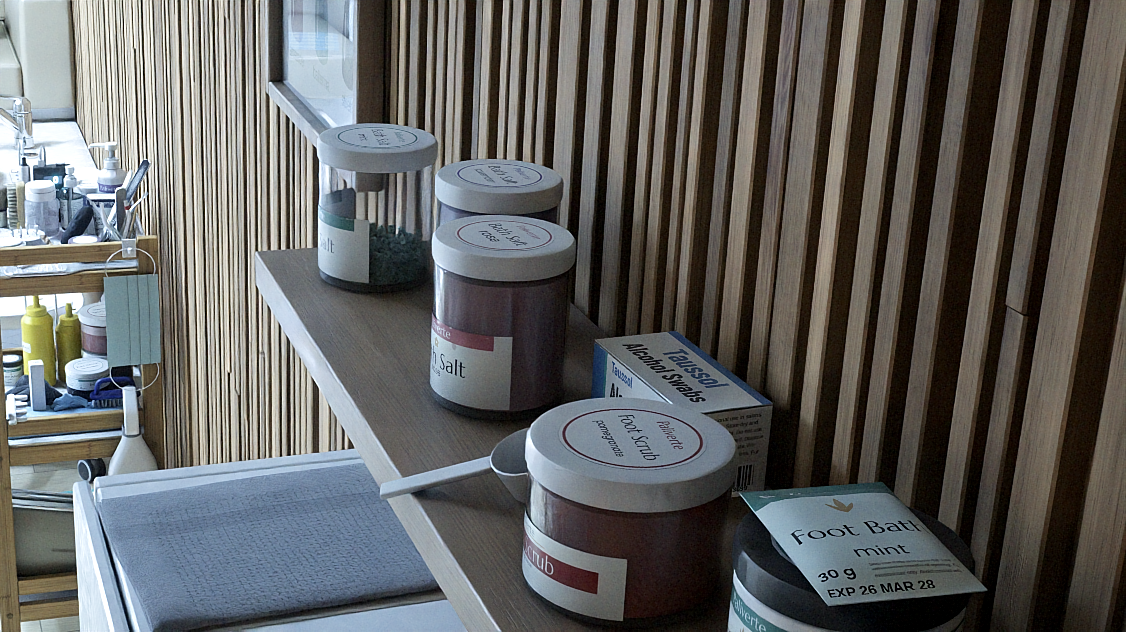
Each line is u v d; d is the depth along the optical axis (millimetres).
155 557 1326
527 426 1014
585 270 1209
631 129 1124
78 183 3288
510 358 1002
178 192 3039
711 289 1028
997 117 745
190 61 2789
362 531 1387
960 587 689
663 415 845
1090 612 711
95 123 4268
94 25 4136
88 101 4391
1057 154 708
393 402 1038
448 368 1017
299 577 1311
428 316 1180
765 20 933
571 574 797
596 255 1196
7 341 4203
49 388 3273
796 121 903
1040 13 716
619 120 1134
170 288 3214
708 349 1039
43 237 3117
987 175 755
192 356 3033
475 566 851
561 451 800
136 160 3539
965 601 708
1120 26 658
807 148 895
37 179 3258
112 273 3052
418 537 915
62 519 3214
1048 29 699
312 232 2027
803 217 904
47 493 3255
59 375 3400
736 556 726
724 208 1005
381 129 1240
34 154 4332
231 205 2540
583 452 800
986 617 785
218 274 2704
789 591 692
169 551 1338
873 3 835
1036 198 716
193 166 2852
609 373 988
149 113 3298
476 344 1001
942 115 795
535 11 1268
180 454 3289
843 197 868
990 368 773
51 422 3112
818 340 901
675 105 1060
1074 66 695
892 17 814
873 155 840
